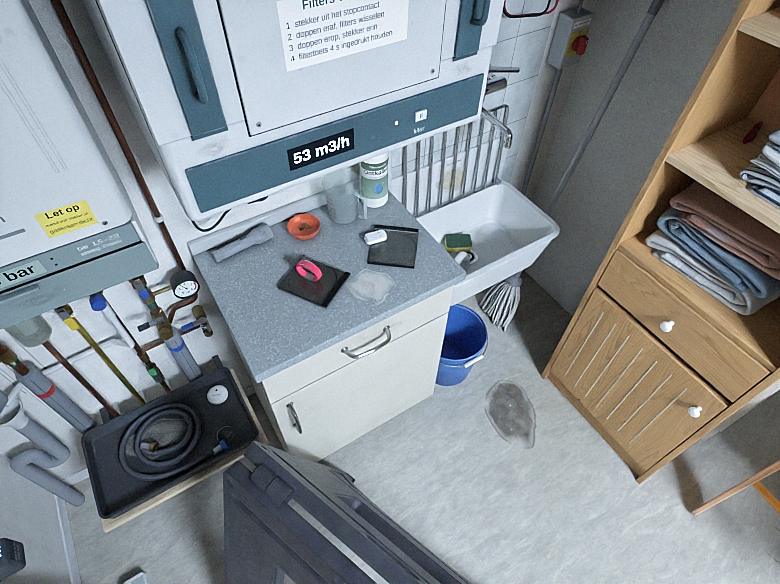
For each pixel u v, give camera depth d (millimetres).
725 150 1165
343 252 1319
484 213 1890
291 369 1187
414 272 1278
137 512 1330
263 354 1116
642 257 1353
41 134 690
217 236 1300
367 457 1796
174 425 1483
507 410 1920
